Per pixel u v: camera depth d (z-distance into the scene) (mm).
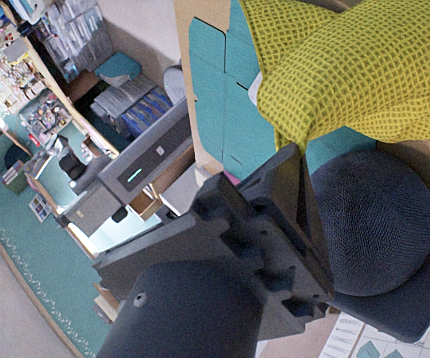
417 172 272
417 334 206
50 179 3091
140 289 104
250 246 103
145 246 111
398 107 219
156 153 1665
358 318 265
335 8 215
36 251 2777
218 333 87
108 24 2535
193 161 2714
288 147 173
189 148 2458
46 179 3093
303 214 132
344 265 247
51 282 2651
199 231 97
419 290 244
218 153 658
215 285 101
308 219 128
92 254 2522
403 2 172
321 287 106
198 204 96
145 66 2678
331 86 167
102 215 1591
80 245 2563
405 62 160
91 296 2597
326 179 275
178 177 2686
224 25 335
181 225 103
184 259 107
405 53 160
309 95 170
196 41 397
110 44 2845
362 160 265
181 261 108
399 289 260
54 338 2313
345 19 191
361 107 173
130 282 127
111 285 133
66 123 3140
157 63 2450
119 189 1595
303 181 151
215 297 97
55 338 2328
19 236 2844
